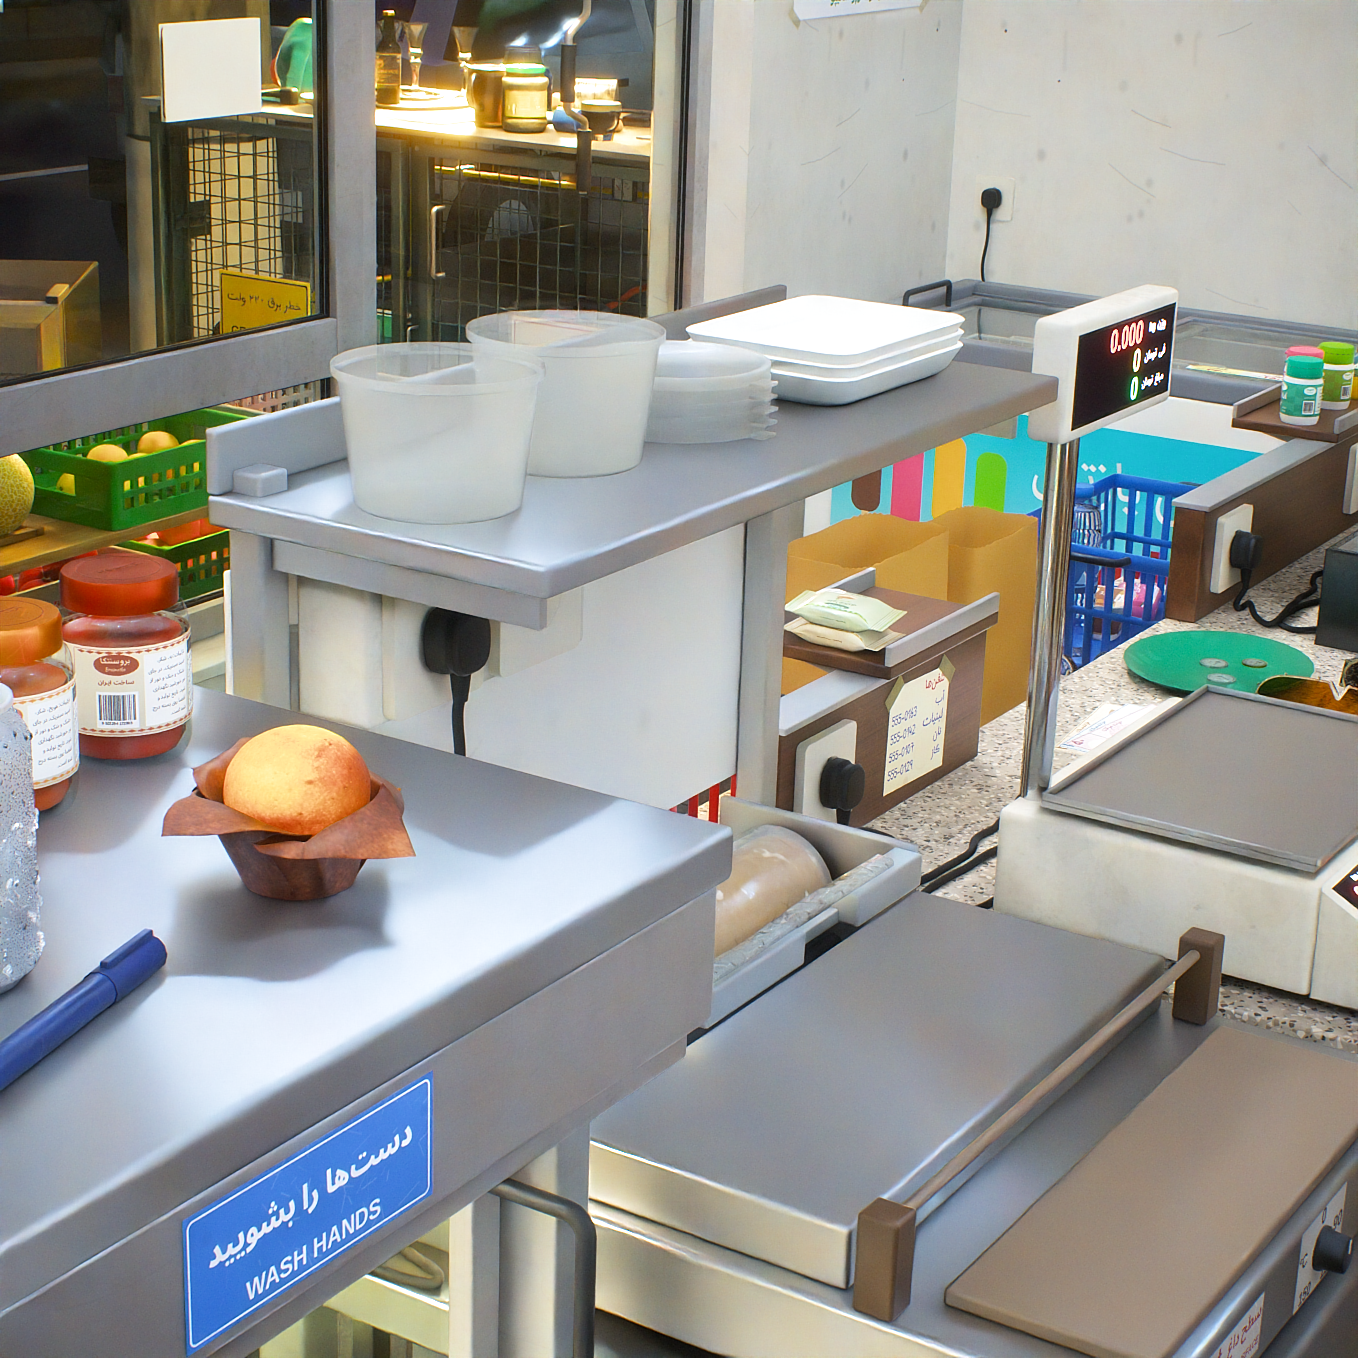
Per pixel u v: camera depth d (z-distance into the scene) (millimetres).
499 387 1629
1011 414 1752
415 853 1207
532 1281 1363
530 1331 1373
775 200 4662
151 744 1301
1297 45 4785
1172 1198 1466
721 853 1246
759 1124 1474
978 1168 1504
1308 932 1868
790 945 1659
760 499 1485
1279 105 4831
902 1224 1339
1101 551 3191
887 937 1726
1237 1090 1594
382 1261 1083
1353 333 4781
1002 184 5164
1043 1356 1328
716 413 1663
